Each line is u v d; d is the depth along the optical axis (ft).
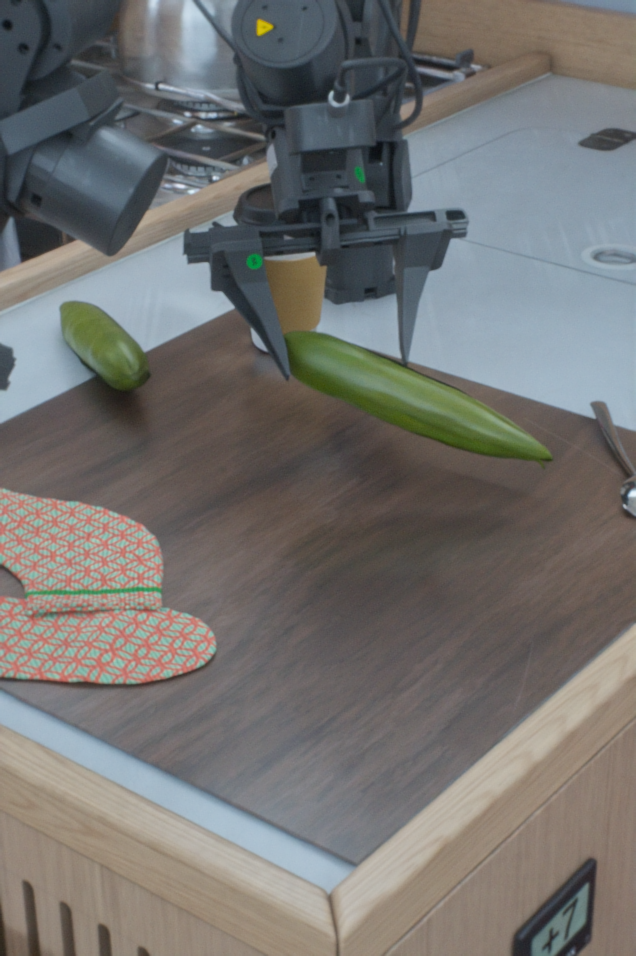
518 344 4.270
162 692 3.046
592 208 5.045
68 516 3.537
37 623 3.213
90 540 3.460
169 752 2.904
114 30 6.903
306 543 3.464
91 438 3.844
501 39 6.241
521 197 5.125
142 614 3.223
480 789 2.732
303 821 2.754
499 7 6.198
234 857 2.603
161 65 5.992
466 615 3.243
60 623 3.212
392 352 4.237
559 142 5.537
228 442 3.824
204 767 2.870
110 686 3.062
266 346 3.653
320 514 3.559
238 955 2.635
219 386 4.057
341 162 3.620
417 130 5.628
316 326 4.195
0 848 2.922
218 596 3.303
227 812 2.794
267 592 3.314
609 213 5.011
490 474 3.695
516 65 6.017
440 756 2.890
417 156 5.435
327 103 3.404
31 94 3.068
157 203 5.397
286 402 3.985
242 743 2.923
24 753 2.817
